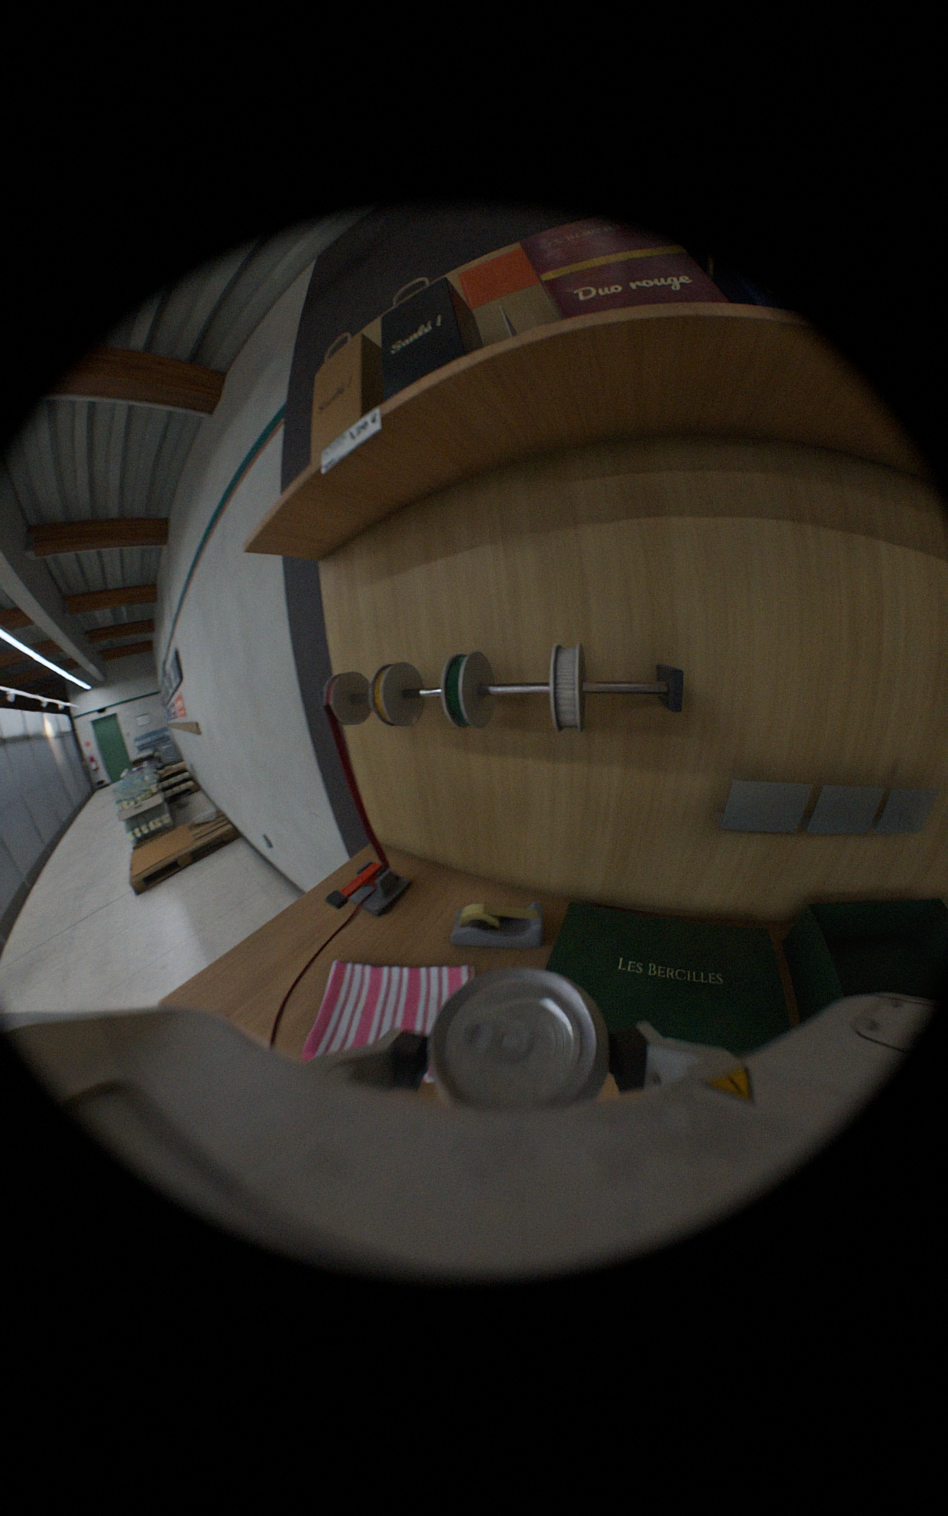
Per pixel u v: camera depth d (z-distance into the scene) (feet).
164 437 2.256
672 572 0.769
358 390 0.615
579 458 0.749
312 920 1.453
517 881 1.641
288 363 1.092
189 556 3.748
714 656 0.788
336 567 1.564
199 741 7.099
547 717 1.228
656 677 0.927
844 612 0.404
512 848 1.573
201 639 4.050
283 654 2.327
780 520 0.446
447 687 0.987
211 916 4.115
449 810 1.724
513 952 1.200
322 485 0.835
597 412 0.509
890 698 0.331
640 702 1.000
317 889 1.735
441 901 1.610
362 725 1.889
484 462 0.863
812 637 0.527
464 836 1.736
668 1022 0.591
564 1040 0.179
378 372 0.636
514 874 1.633
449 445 0.735
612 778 1.156
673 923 1.020
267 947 1.203
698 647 0.812
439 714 1.524
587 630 1.019
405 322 0.378
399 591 1.393
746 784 0.831
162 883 4.759
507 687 0.991
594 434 0.628
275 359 1.113
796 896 0.731
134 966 2.272
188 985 0.803
